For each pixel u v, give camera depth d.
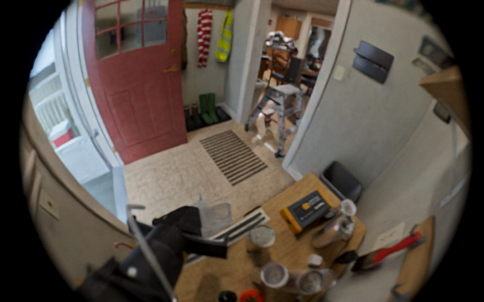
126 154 1.349
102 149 1.143
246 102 2.067
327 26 3.241
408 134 0.603
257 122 2.402
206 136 1.993
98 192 1.080
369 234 0.378
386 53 0.548
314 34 5.500
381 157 0.821
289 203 0.468
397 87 0.585
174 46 1.024
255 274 0.239
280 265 0.222
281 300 0.239
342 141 1.082
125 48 1.086
